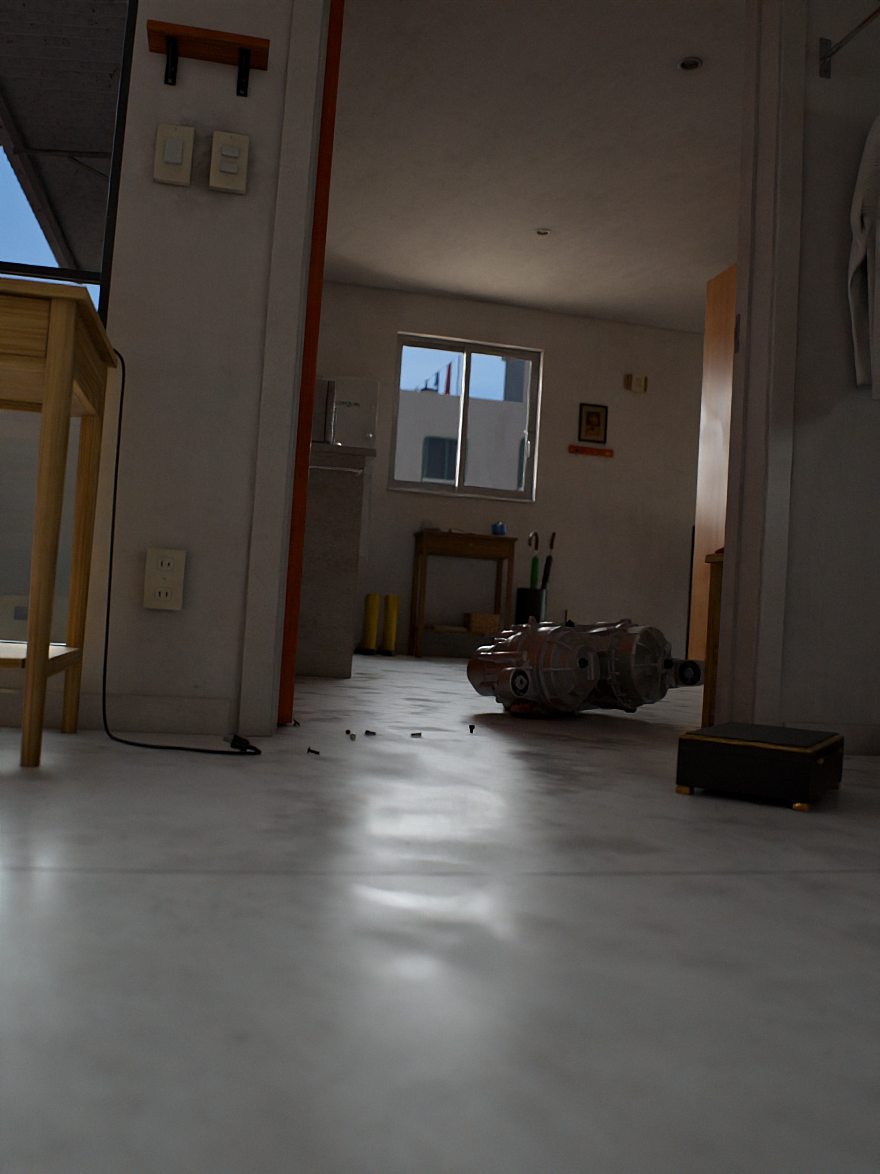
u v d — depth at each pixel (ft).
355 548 12.221
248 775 4.799
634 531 21.552
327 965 2.292
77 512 5.804
